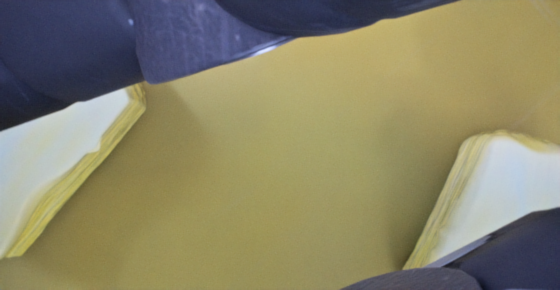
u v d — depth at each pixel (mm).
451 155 194
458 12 196
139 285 188
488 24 196
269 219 191
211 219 190
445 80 195
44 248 187
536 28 197
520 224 70
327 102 193
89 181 188
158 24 51
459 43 195
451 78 195
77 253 187
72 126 167
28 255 187
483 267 64
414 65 194
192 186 190
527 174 173
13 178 166
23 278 186
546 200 173
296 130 192
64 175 169
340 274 191
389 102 194
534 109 196
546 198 173
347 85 193
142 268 188
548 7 197
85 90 58
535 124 196
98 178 188
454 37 195
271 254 190
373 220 192
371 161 193
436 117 194
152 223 189
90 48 54
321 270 191
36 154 166
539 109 196
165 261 189
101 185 188
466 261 66
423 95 194
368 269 191
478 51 196
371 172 193
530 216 72
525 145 173
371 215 192
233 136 191
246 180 191
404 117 194
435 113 194
